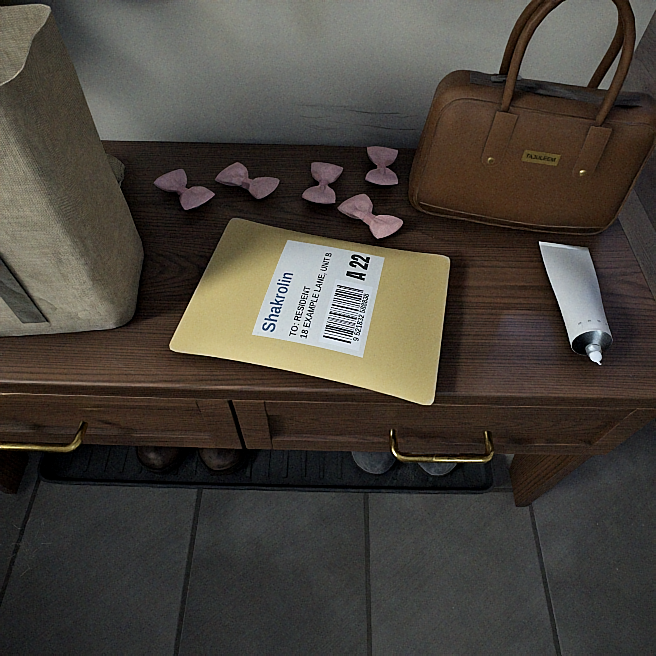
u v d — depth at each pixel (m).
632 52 0.456
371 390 0.503
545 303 0.572
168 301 0.559
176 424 0.591
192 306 0.534
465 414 0.539
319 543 0.869
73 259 0.436
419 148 0.601
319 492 0.919
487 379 0.513
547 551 0.869
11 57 0.408
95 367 0.509
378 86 0.671
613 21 0.594
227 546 0.862
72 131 0.398
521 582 0.840
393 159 0.688
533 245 0.624
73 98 0.402
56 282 0.459
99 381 0.500
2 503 0.889
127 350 0.521
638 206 1.391
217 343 0.503
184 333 0.513
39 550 0.847
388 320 0.516
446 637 0.791
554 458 0.765
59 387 0.502
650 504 0.919
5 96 0.314
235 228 0.600
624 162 0.532
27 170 0.358
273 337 0.501
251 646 0.778
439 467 0.902
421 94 0.679
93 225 0.430
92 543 0.857
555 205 0.579
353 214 0.622
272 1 0.584
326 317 0.511
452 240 0.624
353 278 0.542
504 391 0.506
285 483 0.920
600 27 0.600
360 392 0.503
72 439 0.616
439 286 0.558
